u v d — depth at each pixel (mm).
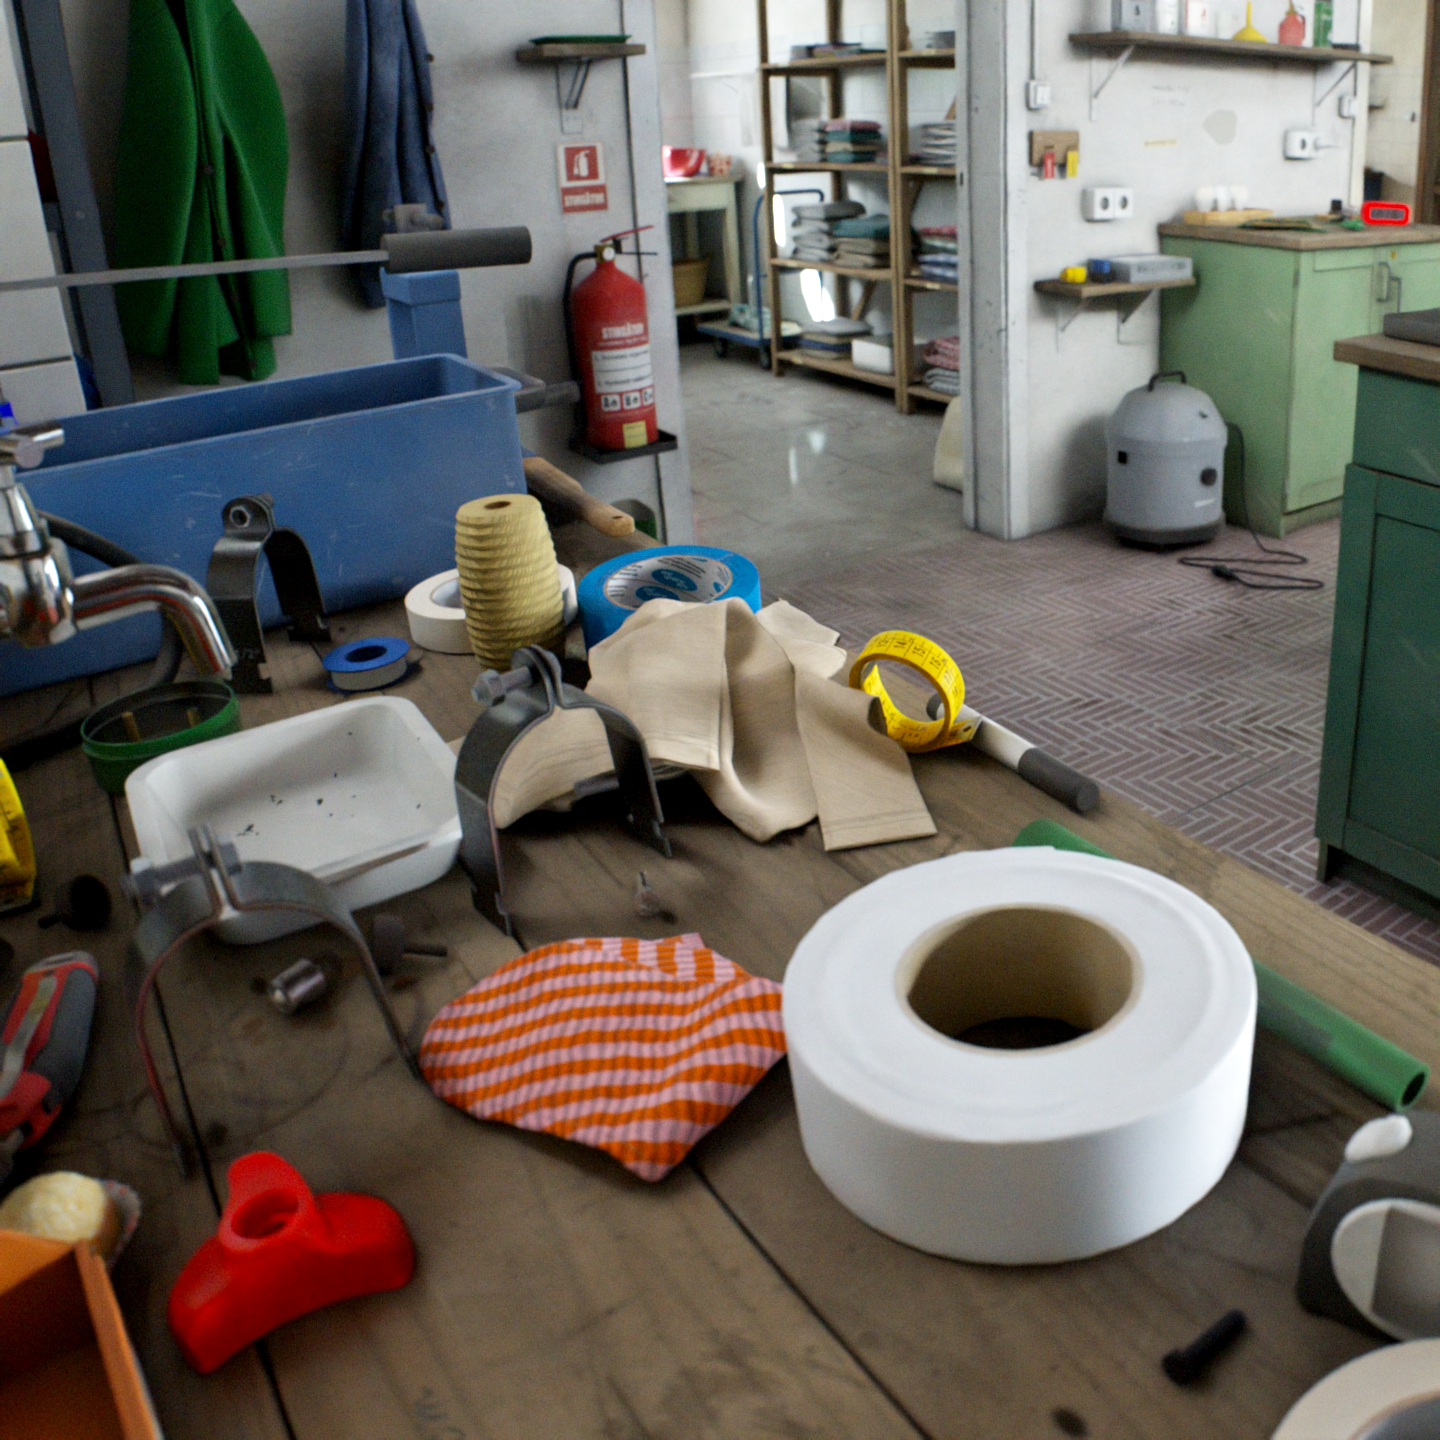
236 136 2039
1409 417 1746
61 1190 323
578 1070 418
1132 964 425
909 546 3686
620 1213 380
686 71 6680
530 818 602
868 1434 314
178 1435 291
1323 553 3687
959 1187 356
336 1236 337
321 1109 411
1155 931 442
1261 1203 395
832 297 6153
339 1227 342
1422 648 1839
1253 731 2642
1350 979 504
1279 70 3961
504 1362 325
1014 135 3327
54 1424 286
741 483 4277
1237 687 2838
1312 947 524
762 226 6490
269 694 719
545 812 607
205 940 494
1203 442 3513
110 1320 284
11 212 987
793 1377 329
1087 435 3852
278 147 2093
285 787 605
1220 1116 389
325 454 804
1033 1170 353
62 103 1132
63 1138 384
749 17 6109
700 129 6747
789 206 6247
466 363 968
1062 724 2658
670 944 497
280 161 2108
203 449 748
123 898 518
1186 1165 380
